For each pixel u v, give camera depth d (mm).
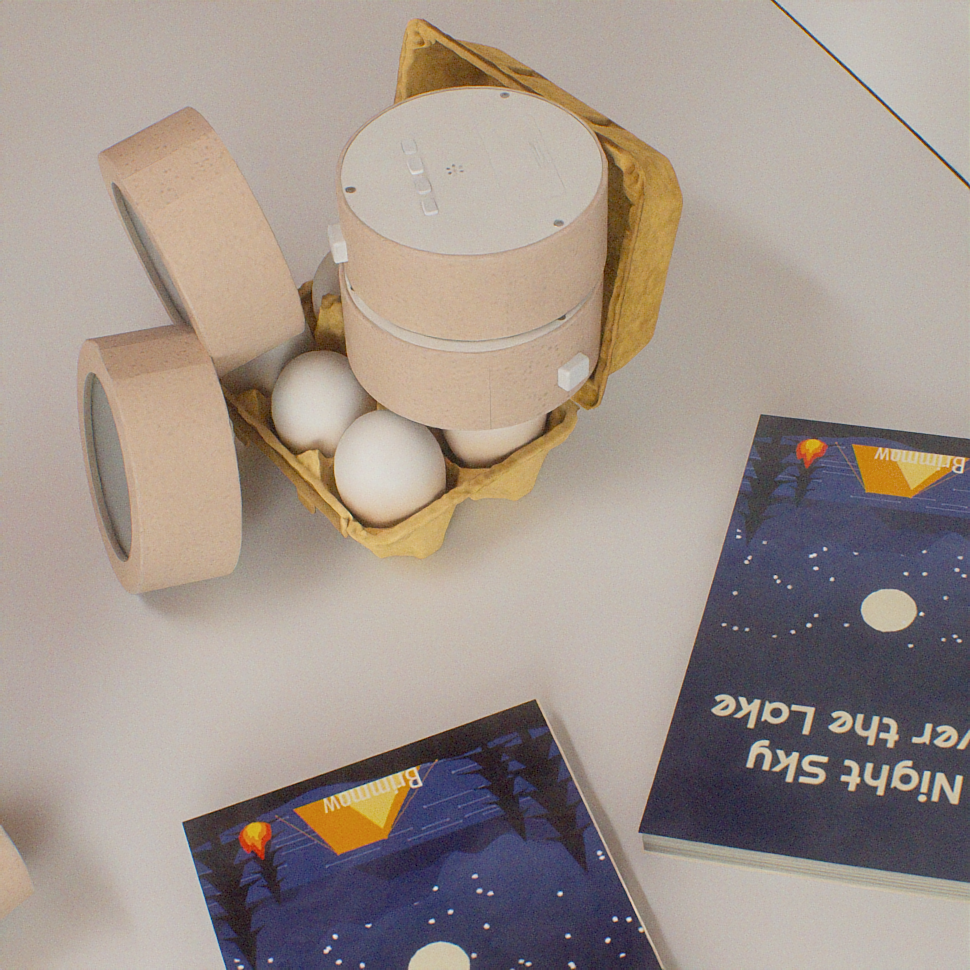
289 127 1006
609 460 809
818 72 982
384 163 722
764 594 731
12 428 872
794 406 817
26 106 1059
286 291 736
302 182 971
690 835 662
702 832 662
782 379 829
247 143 1001
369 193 711
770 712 693
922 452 771
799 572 737
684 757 685
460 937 645
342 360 785
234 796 714
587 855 662
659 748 705
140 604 787
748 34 1013
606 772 701
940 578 725
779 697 697
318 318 802
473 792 686
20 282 946
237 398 808
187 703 748
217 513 731
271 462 834
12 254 964
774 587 733
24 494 841
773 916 650
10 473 851
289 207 958
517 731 702
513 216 700
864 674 699
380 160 723
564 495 798
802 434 786
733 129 956
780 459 778
